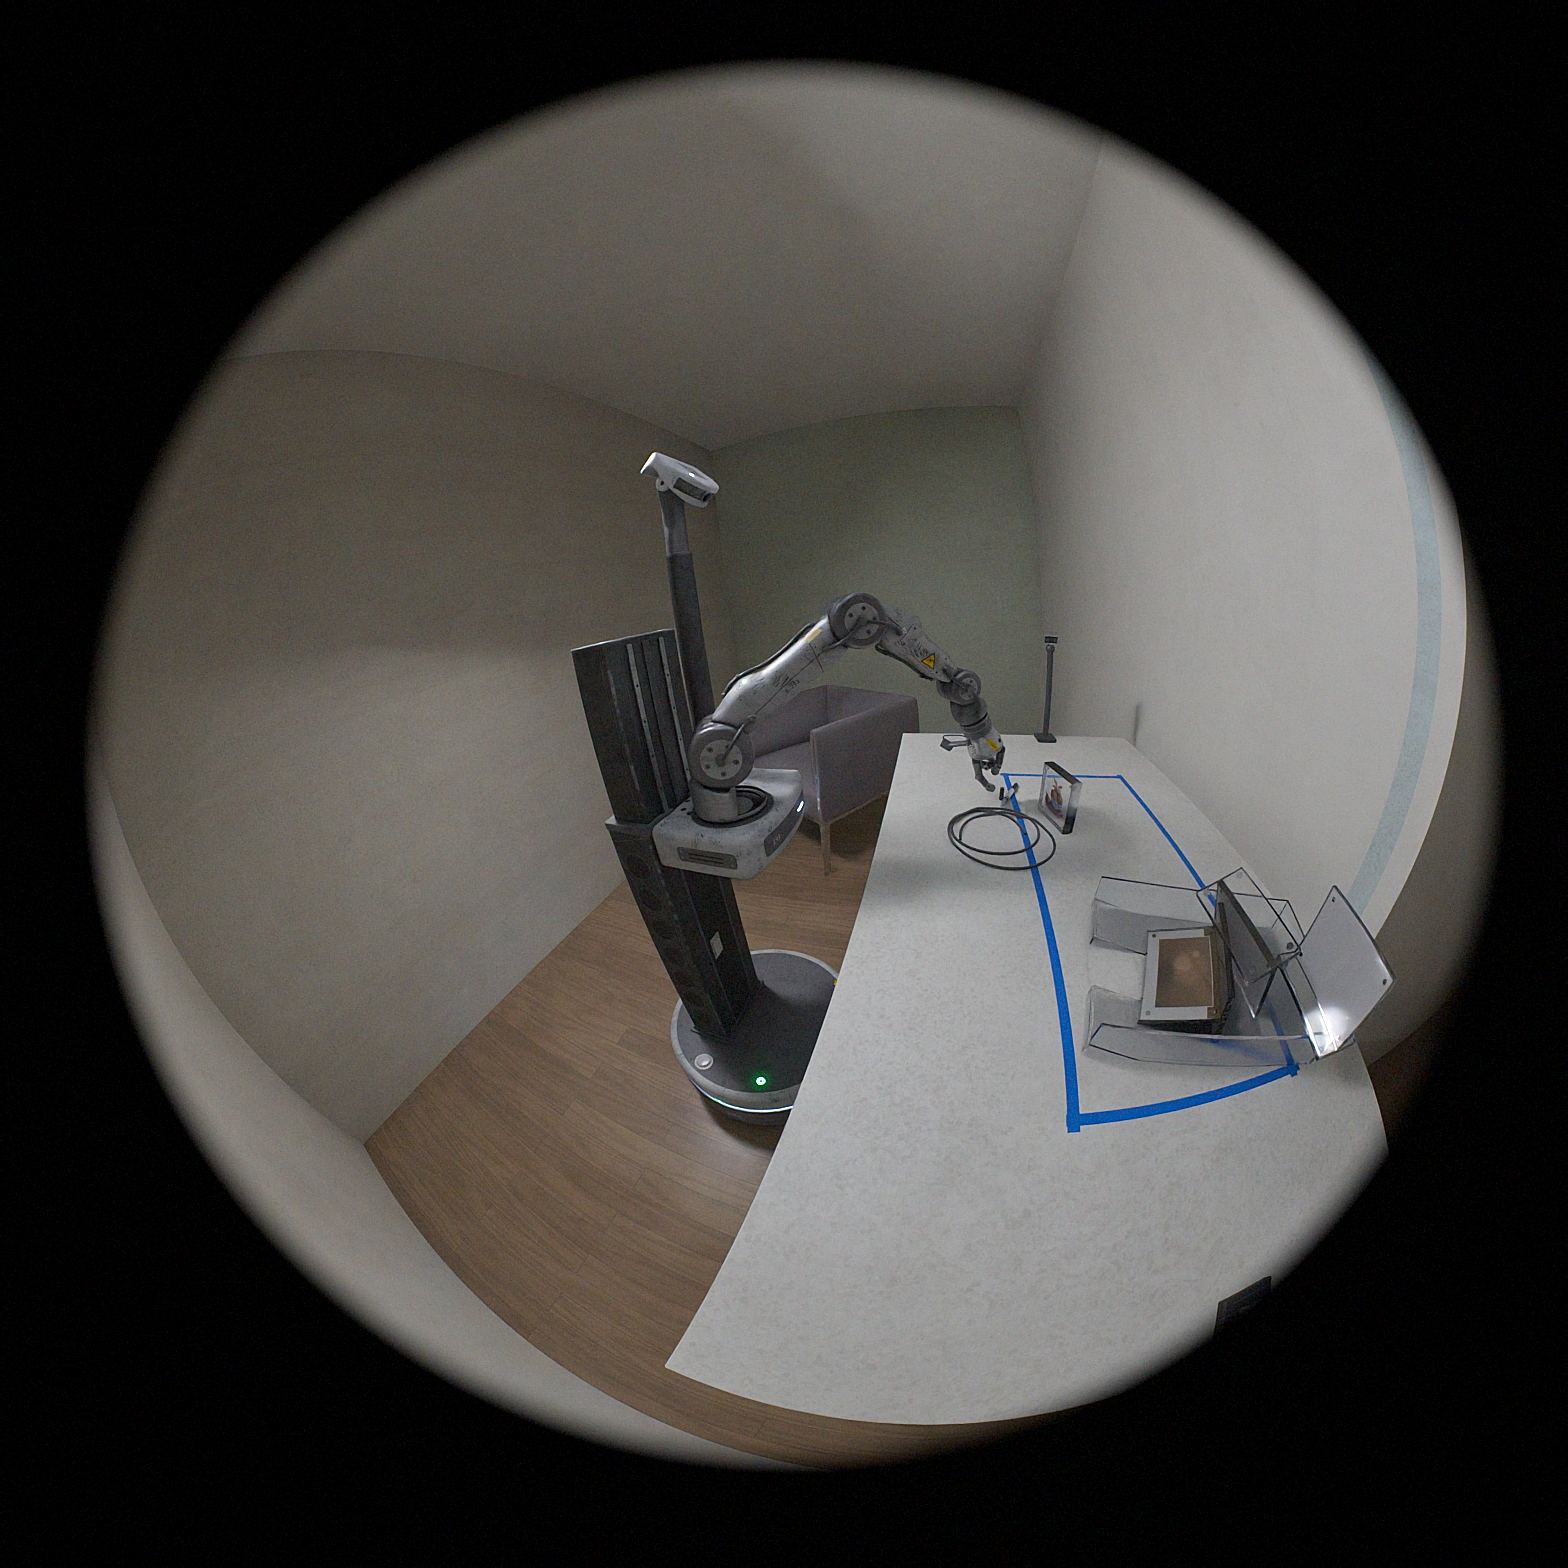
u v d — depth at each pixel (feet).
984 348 3.690
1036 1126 0.739
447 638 3.398
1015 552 7.024
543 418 3.773
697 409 5.808
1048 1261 0.316
